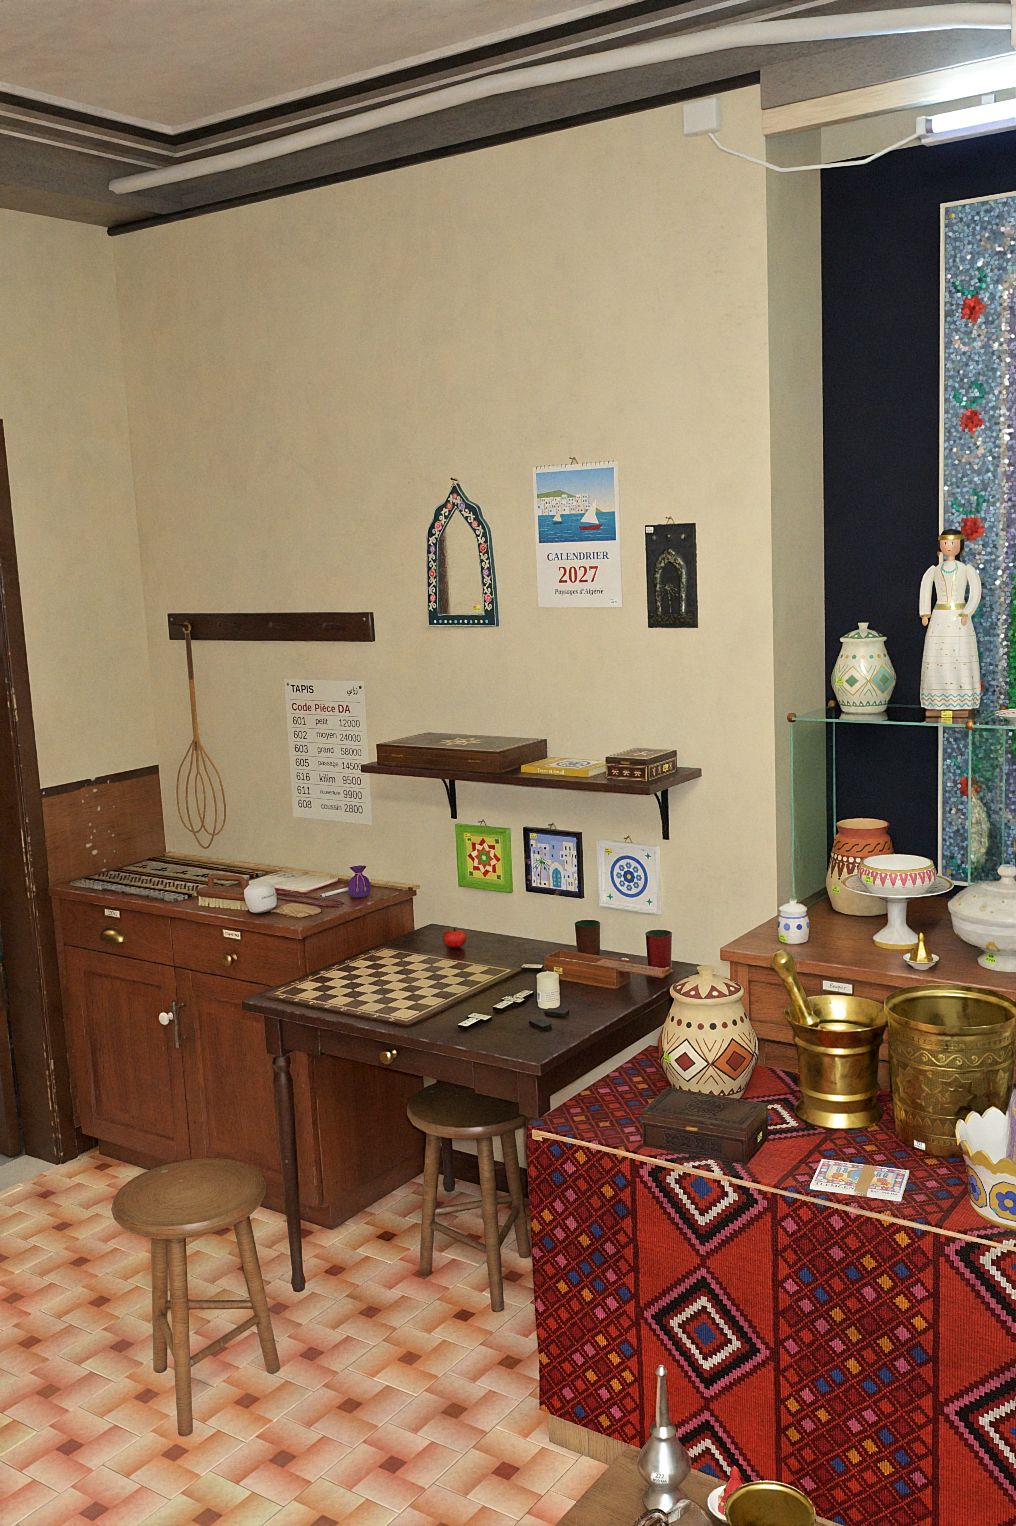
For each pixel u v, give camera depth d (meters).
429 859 3.850
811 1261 2.401
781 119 2.954
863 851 3.191
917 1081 2.495
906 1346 2.325
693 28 3.056
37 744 4.052
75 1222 3.832
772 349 3.084
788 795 3.289
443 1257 3.557
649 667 3.363
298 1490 2.712
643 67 3.191
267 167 3.870
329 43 3.167
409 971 3.441
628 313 3.245
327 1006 3.212
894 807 3.379
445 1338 3.201
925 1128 2.505
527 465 3.467
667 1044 2.774
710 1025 2.732
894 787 3.371
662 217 3.159
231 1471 2.776
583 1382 2.738
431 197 3.502
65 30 3.013
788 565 3.216
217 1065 3.804
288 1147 3.357
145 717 4.369
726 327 3.115
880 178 3.162
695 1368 2.576
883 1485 2.390
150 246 4.081
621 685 3.415
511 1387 3.006
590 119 3.205
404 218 3.558
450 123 3.516
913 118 3.107
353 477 3.787
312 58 3.261
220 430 4.039
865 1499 2.415
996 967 2.798
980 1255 2.224
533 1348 3.144
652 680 3.364
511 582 3.550
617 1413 2.698
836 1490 2.445
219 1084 3.812
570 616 3.467
